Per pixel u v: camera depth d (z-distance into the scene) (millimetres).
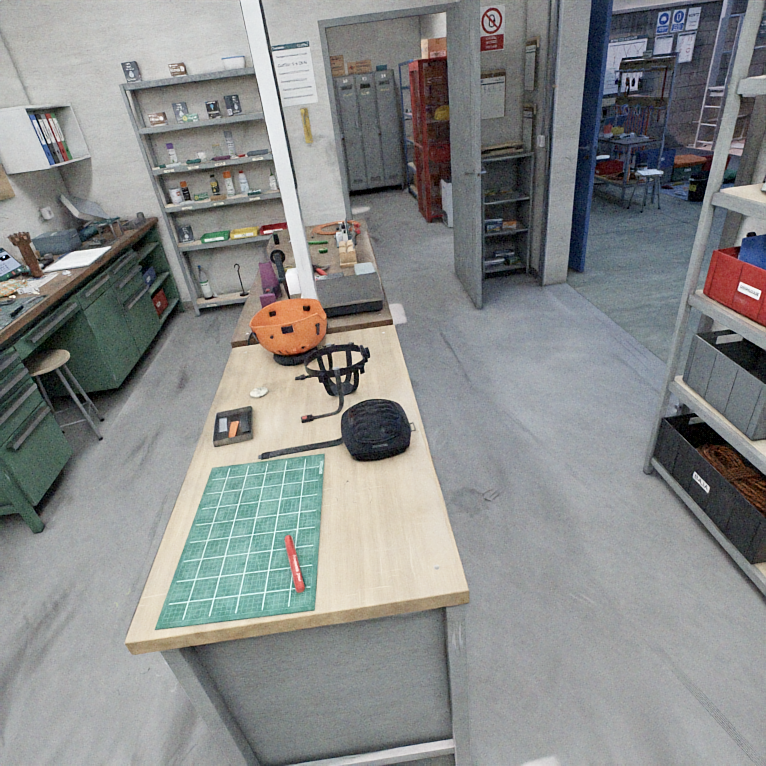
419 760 1426
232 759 1192
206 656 1030
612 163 6573
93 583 2106
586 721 1461
